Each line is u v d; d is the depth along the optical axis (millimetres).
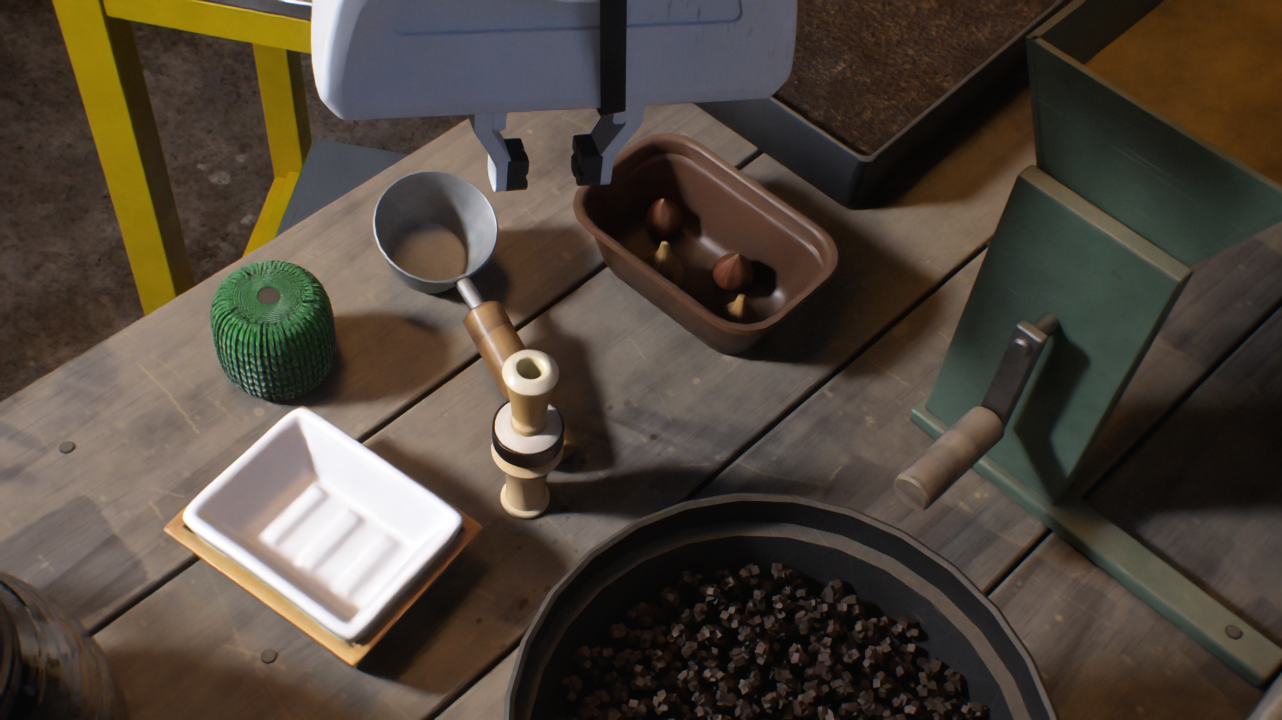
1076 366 796
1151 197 719
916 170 1036
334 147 1731
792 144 1004
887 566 701
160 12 1198
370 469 813
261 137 2168
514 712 644
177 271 1460
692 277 964
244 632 804
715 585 702
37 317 1959
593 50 648
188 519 785
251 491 812
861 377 930
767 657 683
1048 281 776
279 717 779
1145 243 731
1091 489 906
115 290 1993
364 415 888
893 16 1064
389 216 926
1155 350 959
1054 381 813
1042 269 774
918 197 1021
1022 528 876
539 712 656
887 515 874
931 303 969
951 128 1061
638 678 673
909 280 978
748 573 710
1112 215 741
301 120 1789
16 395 879
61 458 857
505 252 967
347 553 810
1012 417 853
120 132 1308
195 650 797
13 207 2059
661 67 662
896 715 671
